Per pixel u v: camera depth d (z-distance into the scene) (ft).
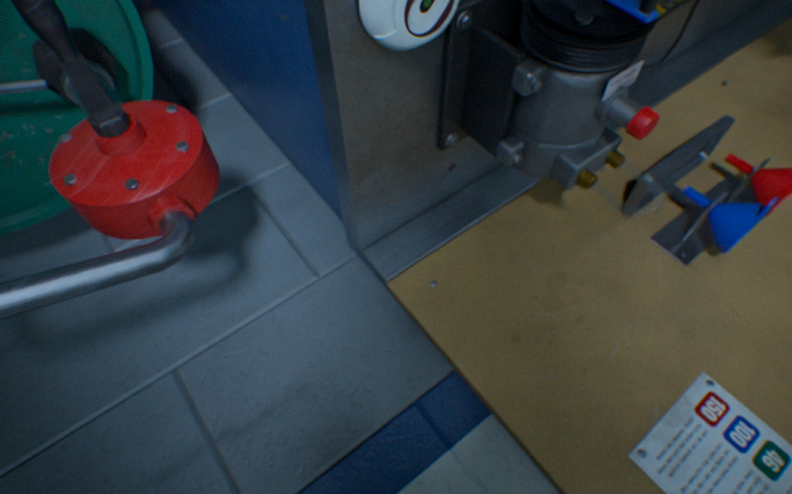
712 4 2.864
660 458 1.761
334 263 2.344
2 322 2.174
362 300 2.232
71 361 2.074
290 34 1.655
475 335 2.030
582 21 1.409
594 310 2.093
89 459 1.858
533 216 2.374
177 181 1.223
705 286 2.158
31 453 1.876
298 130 2.161
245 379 2.030
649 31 1.436
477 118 1.872
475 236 2.309
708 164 2.563
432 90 1.785
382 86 1.609
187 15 2.754
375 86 1.589
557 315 2.080
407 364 2.063
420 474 1.827
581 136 1.719
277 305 2.230
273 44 1.845
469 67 1.753
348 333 2.142
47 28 1.199
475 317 2.076
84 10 1.552
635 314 2.082
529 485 1.807
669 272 2.198
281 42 1.764
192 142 1.277
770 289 2.149
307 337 2.132
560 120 1.656
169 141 1.256
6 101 1.584
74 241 2.418
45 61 1.487
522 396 1.889
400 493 1.792
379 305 2.218
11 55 1.510
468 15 1.581
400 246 2.262
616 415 1.849
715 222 2.078
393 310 2.203
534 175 1.903
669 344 2.007
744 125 2.726
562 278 2.181
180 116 1.319
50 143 1.758
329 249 2.389
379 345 2.111
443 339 2.020
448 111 1.878
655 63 2.760
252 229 2.456
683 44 3.002
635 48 1.467
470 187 2.460
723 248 2.053
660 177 2.393
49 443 1.898
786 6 3.362
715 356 1.978
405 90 1.693
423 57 1.638
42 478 1.821
